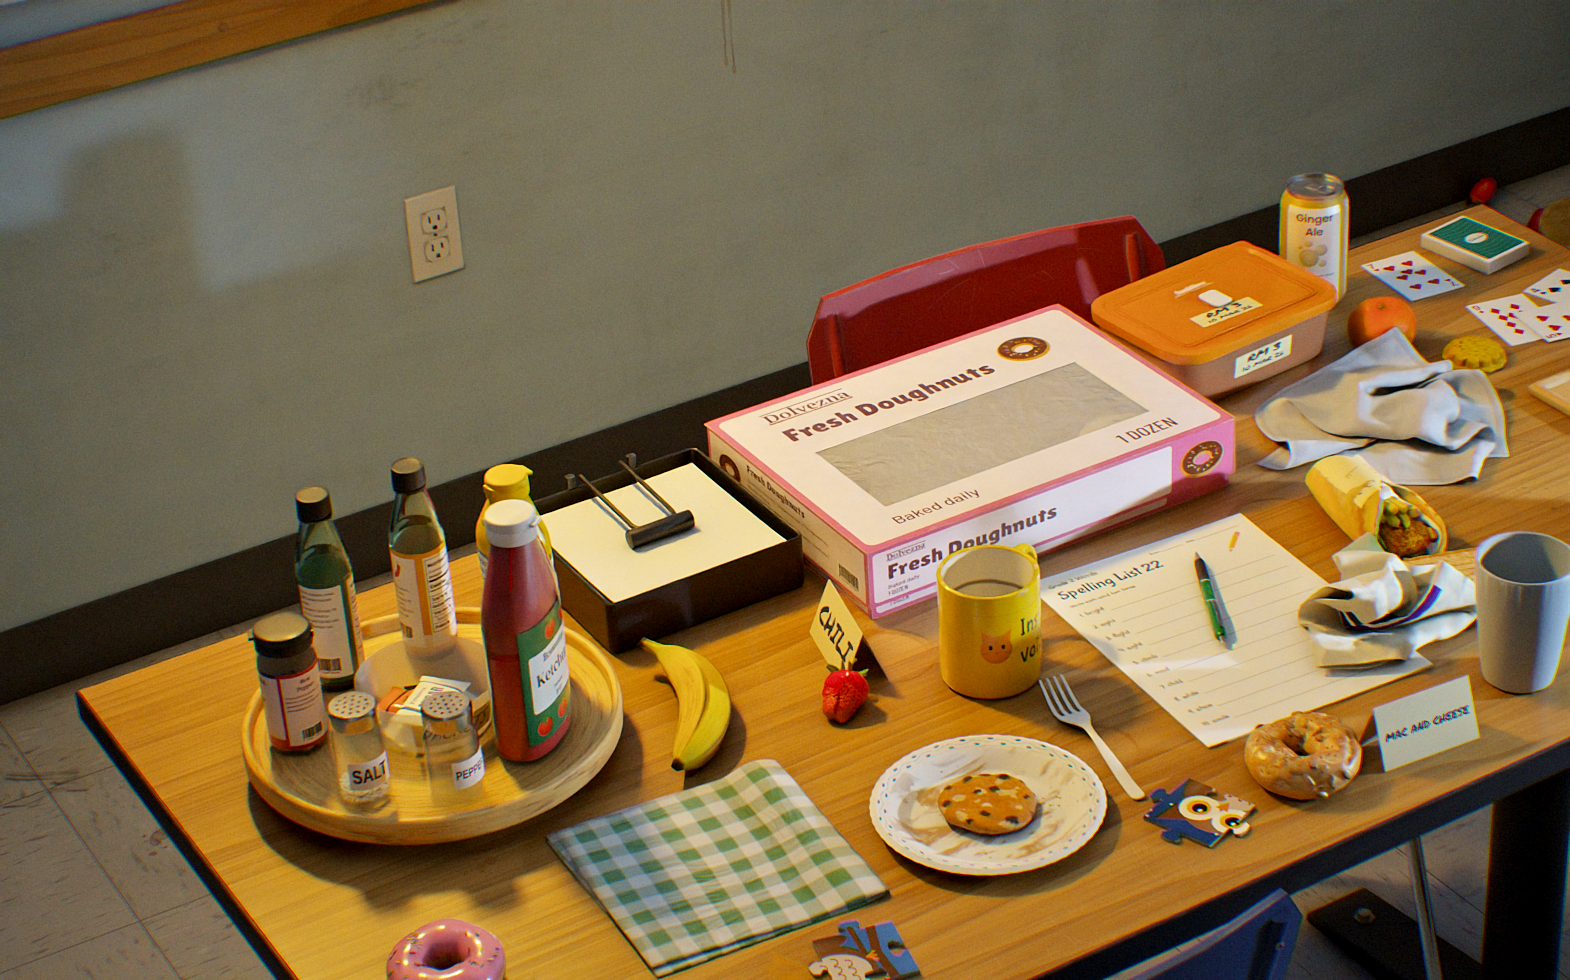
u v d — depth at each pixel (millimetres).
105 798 3851
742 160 4285
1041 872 2419
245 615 4168
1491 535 2786
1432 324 3119
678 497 2839
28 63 3693
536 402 4273
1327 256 3117
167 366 3966
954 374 2946
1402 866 3596
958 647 2600
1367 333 3048
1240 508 2848
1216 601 2703
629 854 2459
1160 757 2535
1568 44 5002
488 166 4087
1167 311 3037
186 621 4125
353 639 2605
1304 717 2524
